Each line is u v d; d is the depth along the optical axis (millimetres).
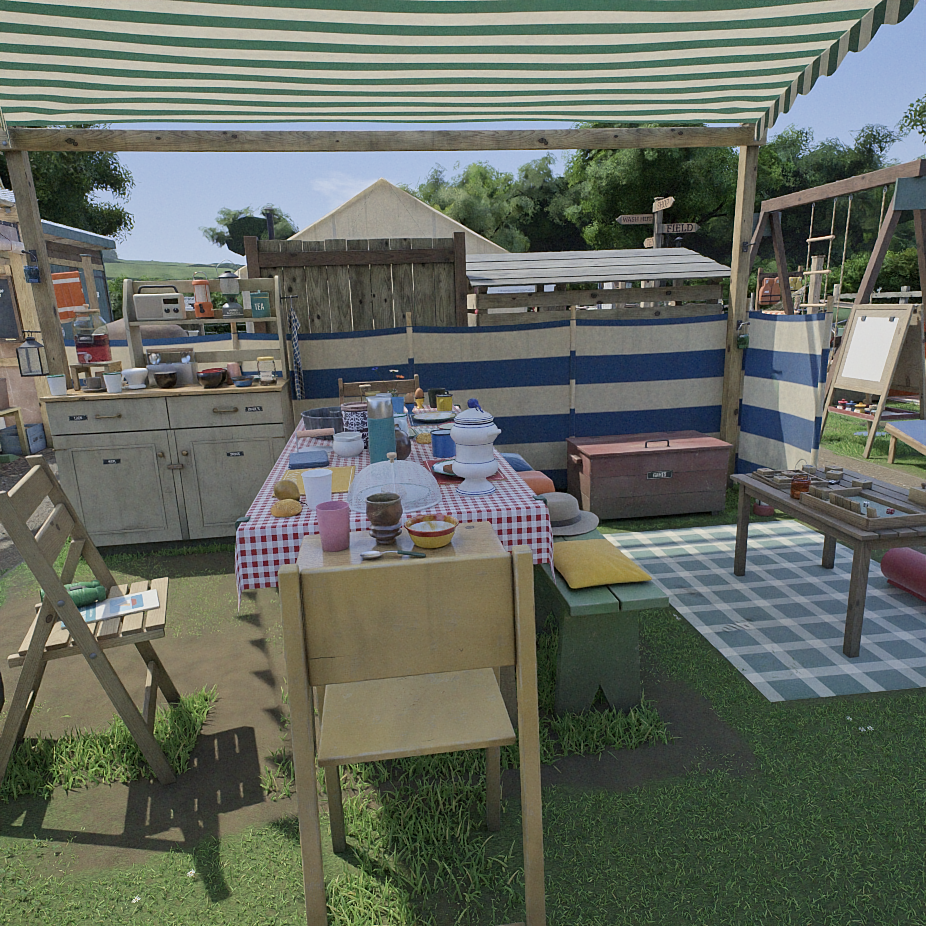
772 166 29966
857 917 1376
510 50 2546
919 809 1649
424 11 2216
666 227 8105
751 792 1713
